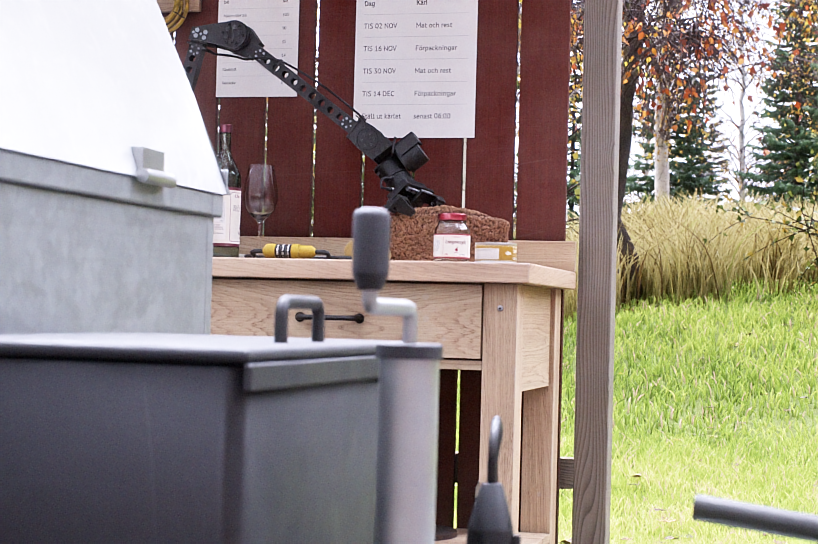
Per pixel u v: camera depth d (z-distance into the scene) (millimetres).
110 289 1774
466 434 3826
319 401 1371
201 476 1200
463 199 9214
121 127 1813
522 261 3782
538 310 3545
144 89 1923
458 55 3854
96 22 1852
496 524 1456
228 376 1199
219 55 3789
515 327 3253
